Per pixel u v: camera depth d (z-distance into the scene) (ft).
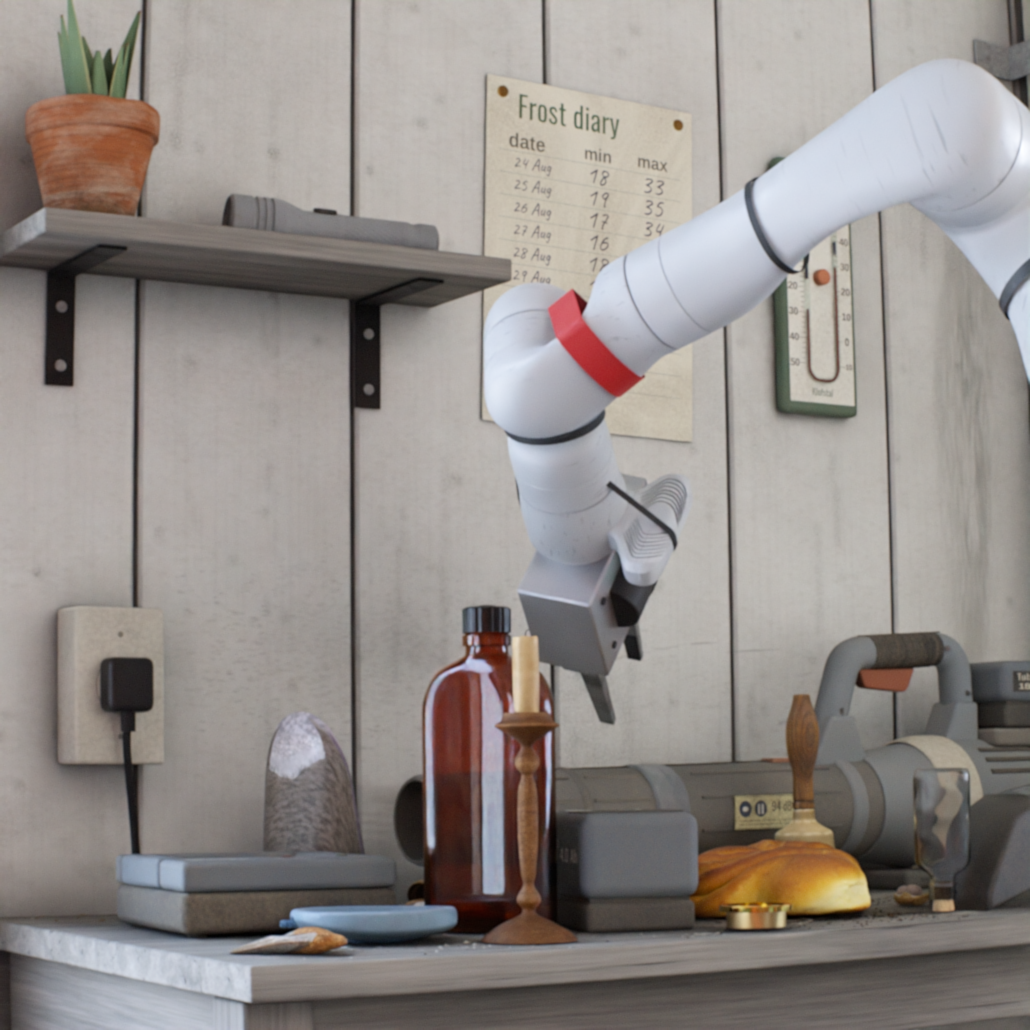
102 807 5.640
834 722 6.270
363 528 6.093
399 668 6.111
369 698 6.057
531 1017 4.580
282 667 5.934
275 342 6.007
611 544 5.386
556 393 4.907
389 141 6.240
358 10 6.230
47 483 5.643
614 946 4.591
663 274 4.781
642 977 4.620
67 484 5.671
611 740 6.439
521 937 4.639
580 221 6.532
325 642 6.005
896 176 4.480
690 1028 4.777
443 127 6.334
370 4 6.247
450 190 6.327
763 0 6.975
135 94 5.857
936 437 7.173
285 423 6.001
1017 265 4.542
